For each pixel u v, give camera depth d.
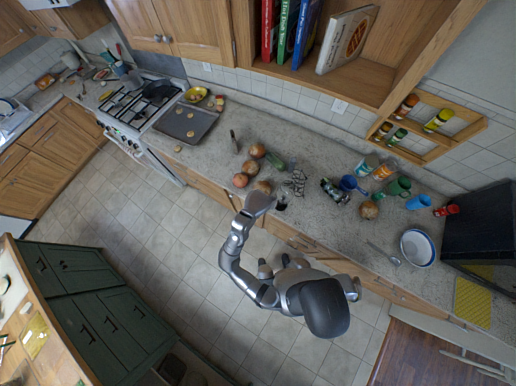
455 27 0.227
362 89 0.473
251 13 0.410
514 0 0.264
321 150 0.941
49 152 1.718
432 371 1.063
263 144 0.985
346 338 1.245
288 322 1.343
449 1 0.289
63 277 0.996
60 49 1.658
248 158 0.954
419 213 0.751
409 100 0.529
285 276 0.572
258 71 0.554
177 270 1.590
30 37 1.267
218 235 1.703
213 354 1.279
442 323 0.857
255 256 1.596
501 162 0.512
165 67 1.218
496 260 0.445
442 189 0.756
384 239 0.722
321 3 0.426
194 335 1.349
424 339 1.163
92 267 1.314
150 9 0.508
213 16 0.437
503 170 0.526
